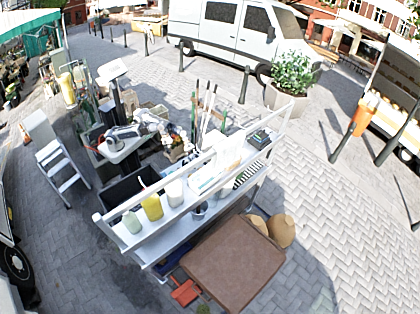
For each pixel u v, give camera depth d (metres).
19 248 1.262
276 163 2.987
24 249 1.431
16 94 3.620
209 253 1.090
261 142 1.358
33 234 1.616
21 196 1.923
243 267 1.041
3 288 0.622
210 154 0.843
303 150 3.284
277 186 2.672
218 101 4.147
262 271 1.029
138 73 5.031
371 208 2.464
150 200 0.801
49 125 2.061
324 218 2.328
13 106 3.534
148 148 2.778
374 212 2.408
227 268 1.031
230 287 0.947
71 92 3.448
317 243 2.065
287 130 3.657
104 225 0.573
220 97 4.285
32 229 1.655
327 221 2.294
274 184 2.688
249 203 2.216
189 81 4.783
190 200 1.040
